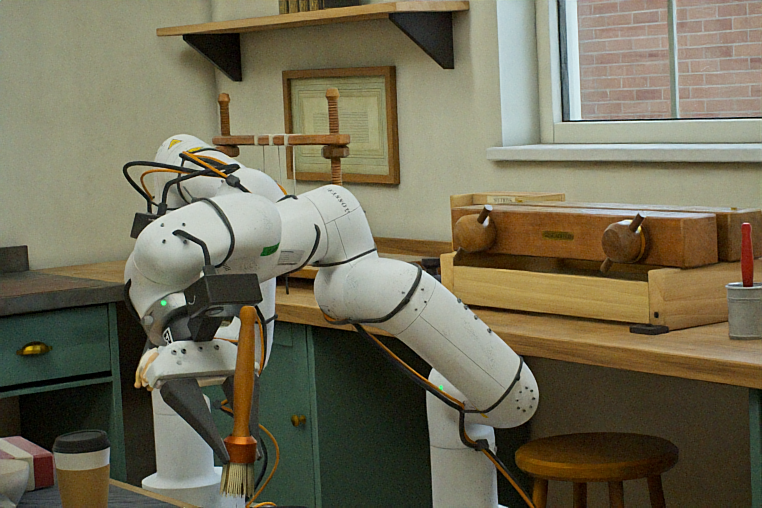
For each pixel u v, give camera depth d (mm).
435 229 4425
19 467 2213
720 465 3713
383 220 4600
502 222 3523
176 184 2334
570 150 3953
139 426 5113
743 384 2772
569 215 3362
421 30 4243
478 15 4215
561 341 3109
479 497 2155
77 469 2024
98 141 4996
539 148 4039
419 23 4239
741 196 3597
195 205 1927
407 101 4470
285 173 4954
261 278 1992
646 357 2941
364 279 1997
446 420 2153
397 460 3952
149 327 1904
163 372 1846
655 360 2925
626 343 3019
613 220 3266
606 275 3439
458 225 3533
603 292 3249
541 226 3430
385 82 4502
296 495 3926
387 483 3939
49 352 4292
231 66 5071
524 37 4211
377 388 3911
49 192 4914
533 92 4235
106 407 4438
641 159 3776
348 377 3863
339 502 3864
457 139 4322
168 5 5110
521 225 3478
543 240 3429
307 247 2009
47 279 4569
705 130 3817
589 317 3287
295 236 1998
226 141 4319
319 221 2015
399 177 4522
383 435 3926
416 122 4448
